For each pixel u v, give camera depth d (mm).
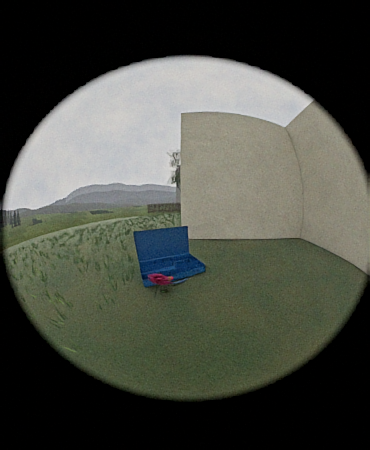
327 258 496
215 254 1062
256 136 1065
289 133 812
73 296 302
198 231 1570
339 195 357
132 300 442
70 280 423
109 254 1000
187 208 1518
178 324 323
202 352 176
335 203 464
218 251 1134
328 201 597
